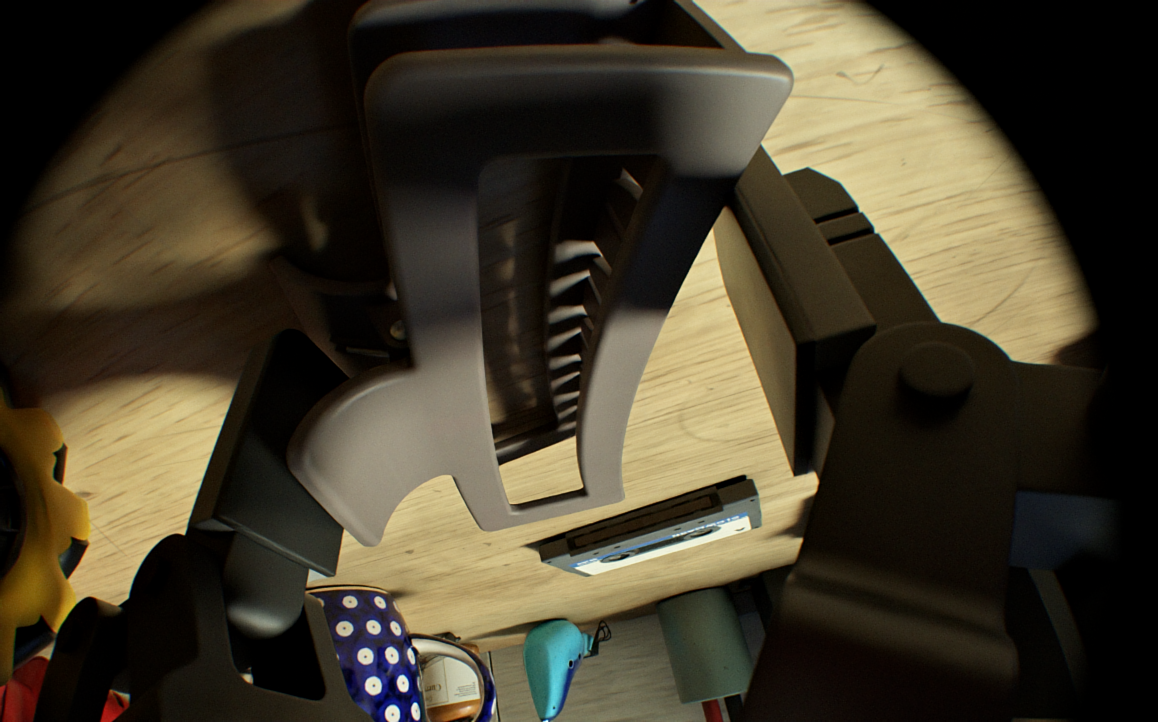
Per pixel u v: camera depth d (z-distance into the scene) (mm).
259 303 88
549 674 423
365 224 78
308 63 55
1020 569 366
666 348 122
